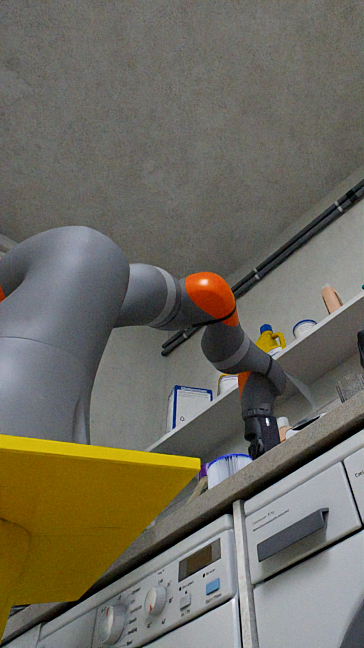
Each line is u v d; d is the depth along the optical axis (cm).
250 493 69.3
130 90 168.4
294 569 55.8
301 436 65.7
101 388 184.4
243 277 230.6
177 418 158.8
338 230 195.5
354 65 182.9
